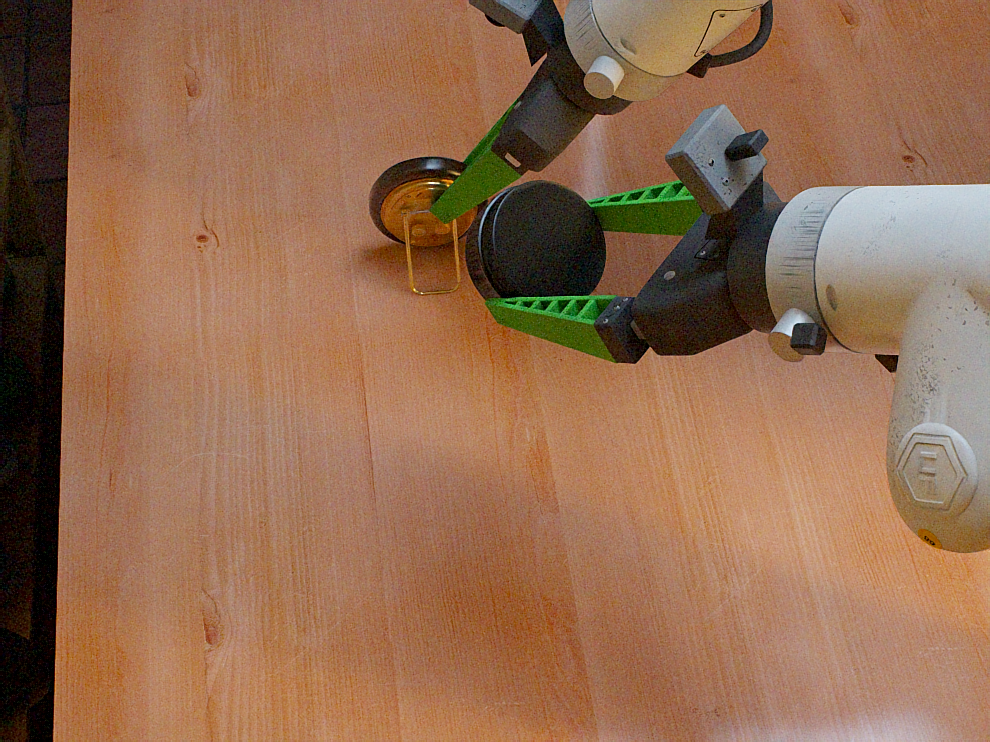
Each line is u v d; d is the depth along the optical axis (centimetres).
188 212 143.2
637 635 117.8
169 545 123.5
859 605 118.6
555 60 119.9
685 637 117.6
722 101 148.9
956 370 85.0
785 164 144.1
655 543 122.2
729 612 118.6
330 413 130.1
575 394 130.4
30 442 226.4
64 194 268.5
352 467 127.0
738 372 131.1
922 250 86.3
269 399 131.1
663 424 128.4
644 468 126.1
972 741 112.2
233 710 115.4
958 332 85.0
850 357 131.6
